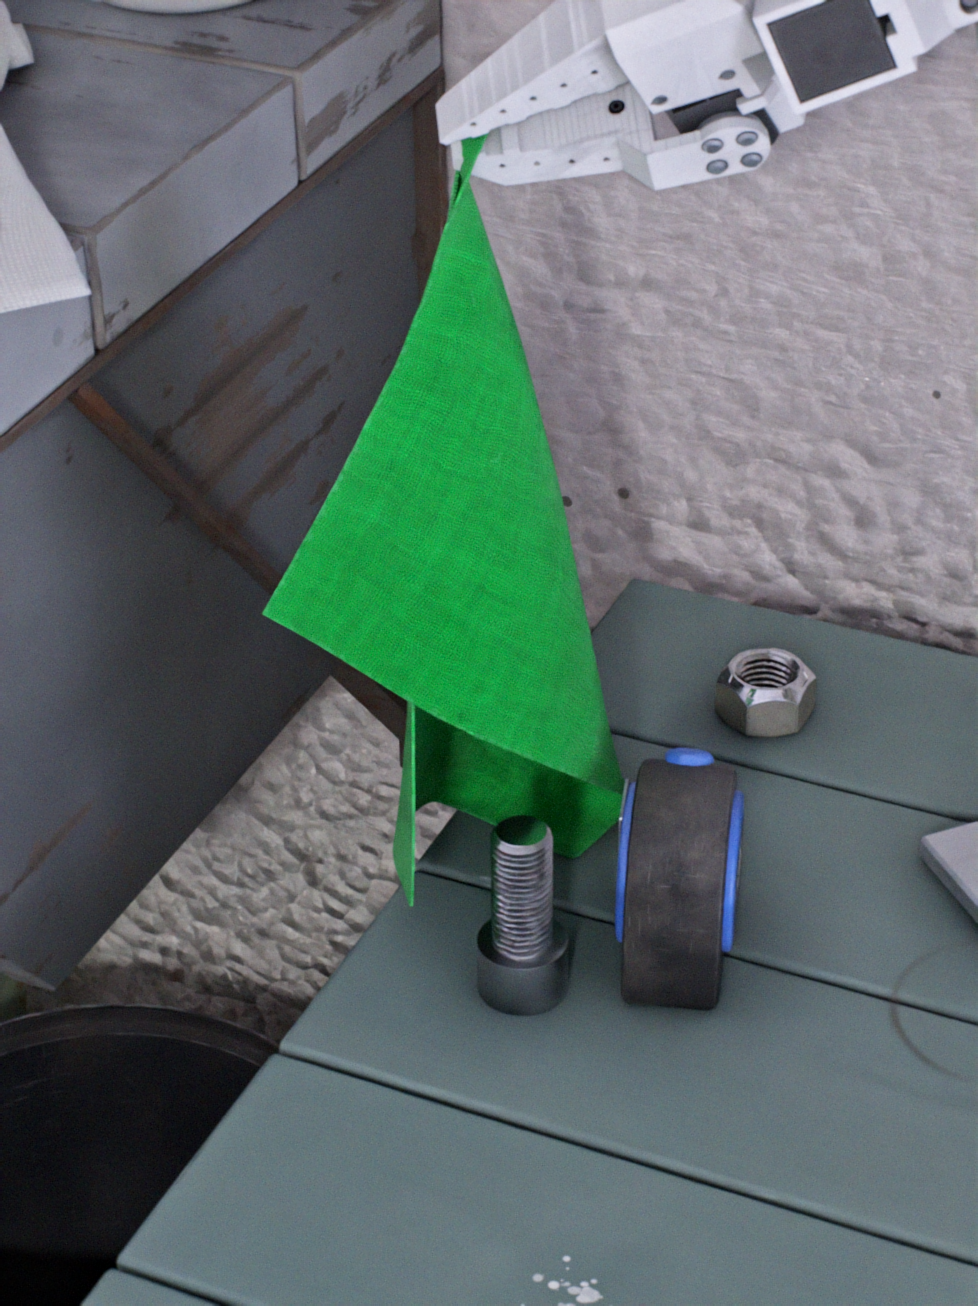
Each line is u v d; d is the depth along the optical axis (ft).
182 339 3.322
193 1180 2.815
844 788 3.350
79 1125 4.626
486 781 3.322
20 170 2.983
